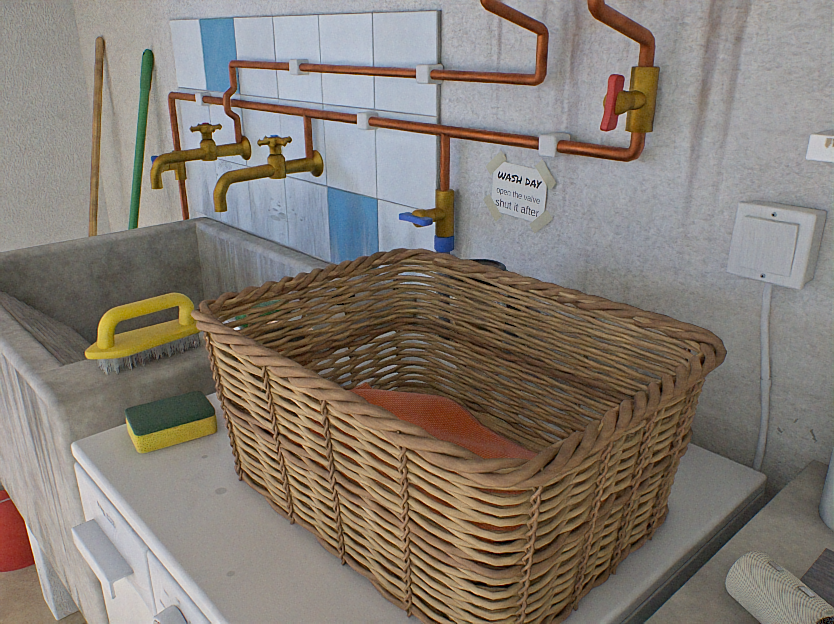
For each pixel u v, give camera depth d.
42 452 1.010
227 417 0.748
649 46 0.790
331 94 1.274
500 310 0.851
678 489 0.761
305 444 0.636
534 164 0.988
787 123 0.732
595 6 0.710
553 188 0.974
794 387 0.795
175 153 1.441
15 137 2.107
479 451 0.743
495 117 1.019
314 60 1.287
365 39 1.169
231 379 0.704
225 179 1.236
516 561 0.506
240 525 0.706
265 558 0.662
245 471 0.775
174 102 1.731
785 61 0.719
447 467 0.476
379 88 1.173
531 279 0.812
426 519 0.542
